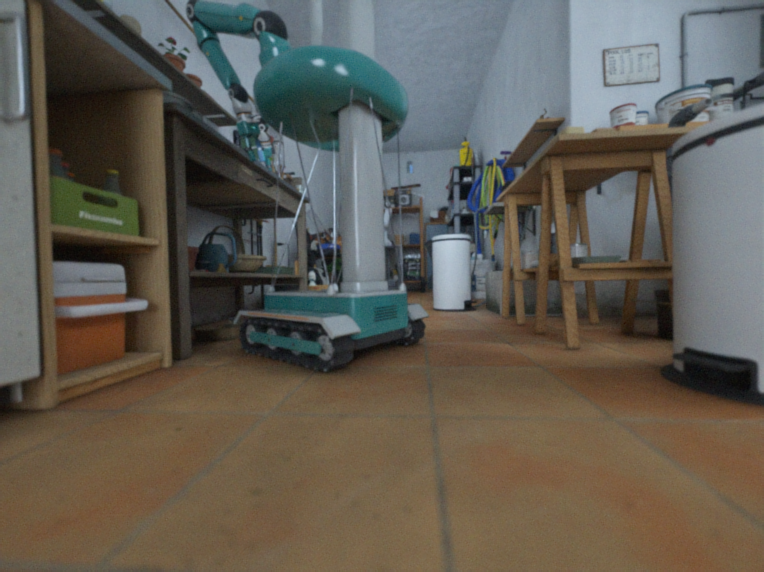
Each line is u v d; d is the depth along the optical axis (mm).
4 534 321
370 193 1021
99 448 485
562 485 376
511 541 299
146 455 462
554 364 889
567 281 1088
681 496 354
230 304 2226
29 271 611
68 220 723
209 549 297
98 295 812
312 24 1168
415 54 3484
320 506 350
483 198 3255
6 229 578
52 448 488
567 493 363
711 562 273
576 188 1632
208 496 371
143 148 939
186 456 457
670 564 272
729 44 1780
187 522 331
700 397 631
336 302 943
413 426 535
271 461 440
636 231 1232
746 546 288
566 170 1172
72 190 733
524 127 2658
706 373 724
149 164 938
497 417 566
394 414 584
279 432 525
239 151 1339
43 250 640
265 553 291
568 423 533
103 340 826
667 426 515
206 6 1060
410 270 5793
